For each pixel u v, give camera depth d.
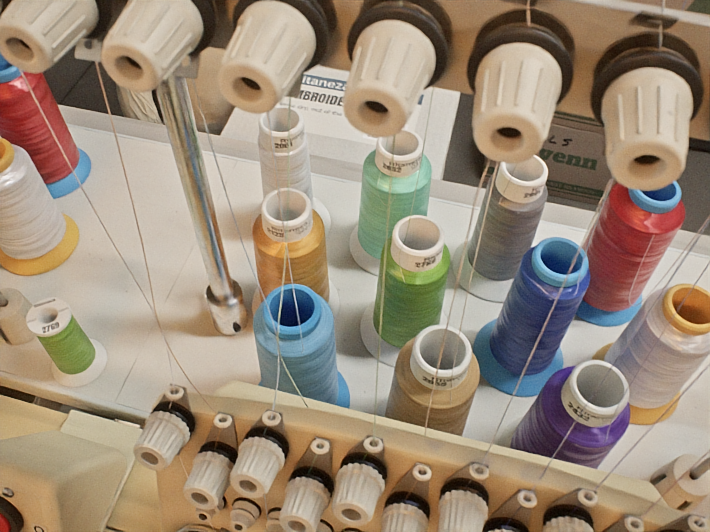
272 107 0.154
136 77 0.159
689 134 0.168
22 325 0.497
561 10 0.151
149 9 0.156
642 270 0.479
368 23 0.155
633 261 0.471
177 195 0.602
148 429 0.251
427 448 0.249
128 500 0.462
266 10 0.154
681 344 0.411
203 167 0.383
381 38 0.150
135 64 0.158
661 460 0.464
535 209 0.471
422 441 0.252
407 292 0.441
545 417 0.384
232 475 0.242
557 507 0.240
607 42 0.154
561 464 0.323
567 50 0.158
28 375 0.494
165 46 0.156
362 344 0.515
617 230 0.460
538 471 0.246
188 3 0.161
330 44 0.175
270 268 0.458
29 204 0.504
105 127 0.696
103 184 0.608
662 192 0.463
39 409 0.500
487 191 0.484
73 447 0.422
